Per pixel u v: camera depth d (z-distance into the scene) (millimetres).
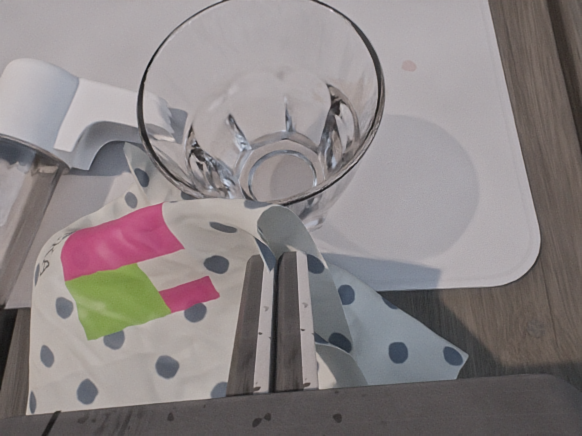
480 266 197
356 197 213
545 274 197
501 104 222
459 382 65
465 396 63
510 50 237
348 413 62
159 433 63
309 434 60
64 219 225
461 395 63
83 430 65
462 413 61
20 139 195
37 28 269
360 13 249
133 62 254
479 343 190
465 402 62
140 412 66
